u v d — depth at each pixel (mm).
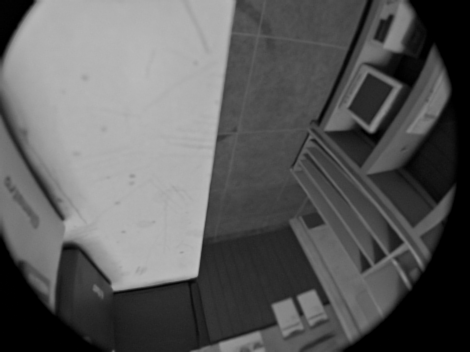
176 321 274
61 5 74
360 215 1112
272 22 965
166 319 274
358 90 1118
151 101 115
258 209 2128
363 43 1005
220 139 1369
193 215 202
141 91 110
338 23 1041
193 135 138
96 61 94
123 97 109
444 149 940
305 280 2002
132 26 89
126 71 101
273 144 1537
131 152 134
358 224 1223
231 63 1052
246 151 1511
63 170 129
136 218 182
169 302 293
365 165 1071
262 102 1262
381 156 994
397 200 1042
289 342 1549
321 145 1457
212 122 135
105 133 120
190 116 128
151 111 119
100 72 98
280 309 1766
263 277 1995
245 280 1955
